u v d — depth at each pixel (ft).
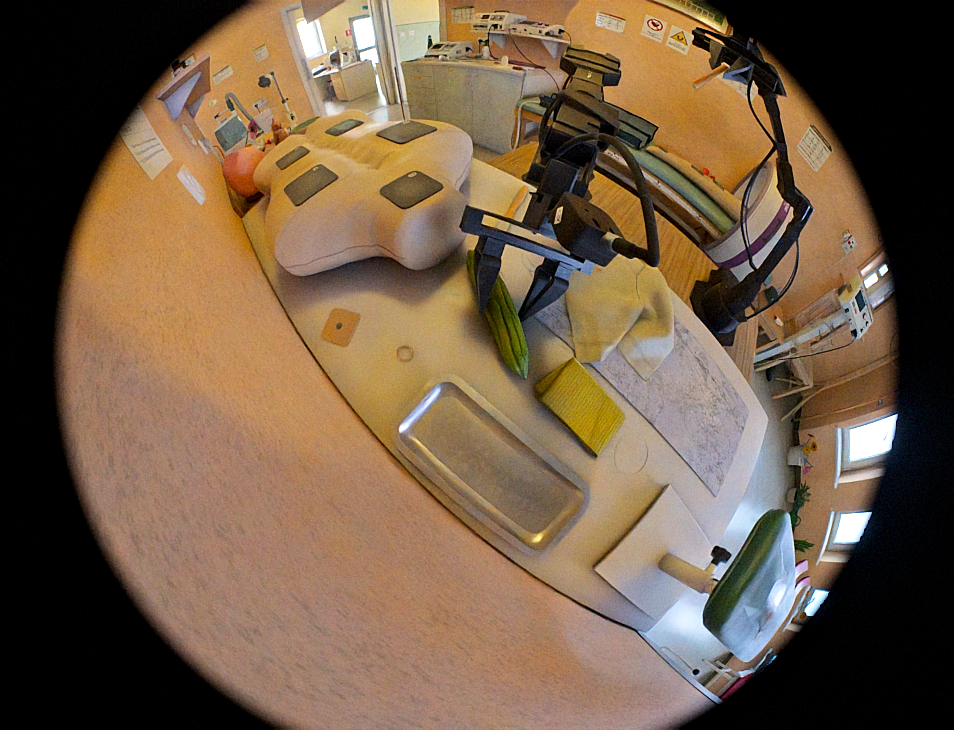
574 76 0.586
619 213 1.947
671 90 2.104
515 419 0.923
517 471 0.858
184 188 0.430
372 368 0.975
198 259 0.435
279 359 0.661
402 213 0.784
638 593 0.639
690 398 0.930
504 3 1.766
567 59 0.598
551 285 0.824
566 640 0.371
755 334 1.617
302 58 2.874
